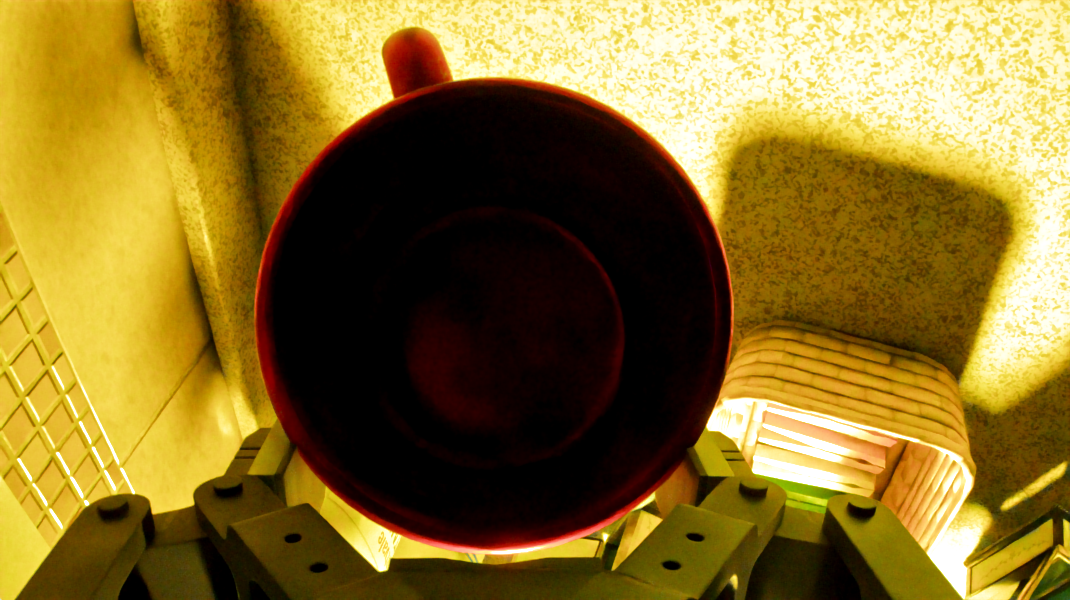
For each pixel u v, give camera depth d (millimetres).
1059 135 299
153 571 128
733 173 358
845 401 379
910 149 325
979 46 280
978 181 328
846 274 387
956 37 280
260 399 521
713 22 301
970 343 399
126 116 318
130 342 388
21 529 348
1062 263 347
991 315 382
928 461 452
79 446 375
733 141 345
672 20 304
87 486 391
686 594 109
